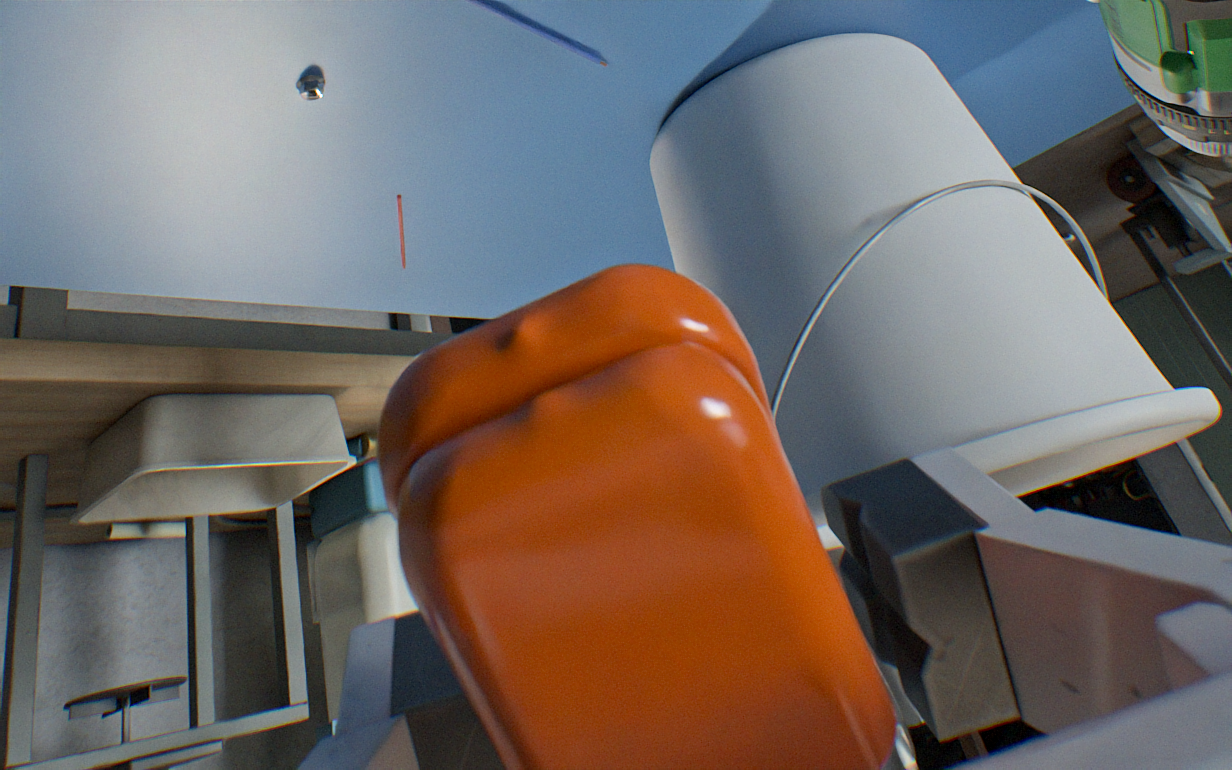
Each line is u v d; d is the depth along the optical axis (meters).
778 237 0.566
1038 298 0.509
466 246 0.800
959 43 0.700
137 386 0.904
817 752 0.070
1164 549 0.076
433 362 0.076
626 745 0.069
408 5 0.518
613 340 0.073
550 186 0.742
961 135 0.592
